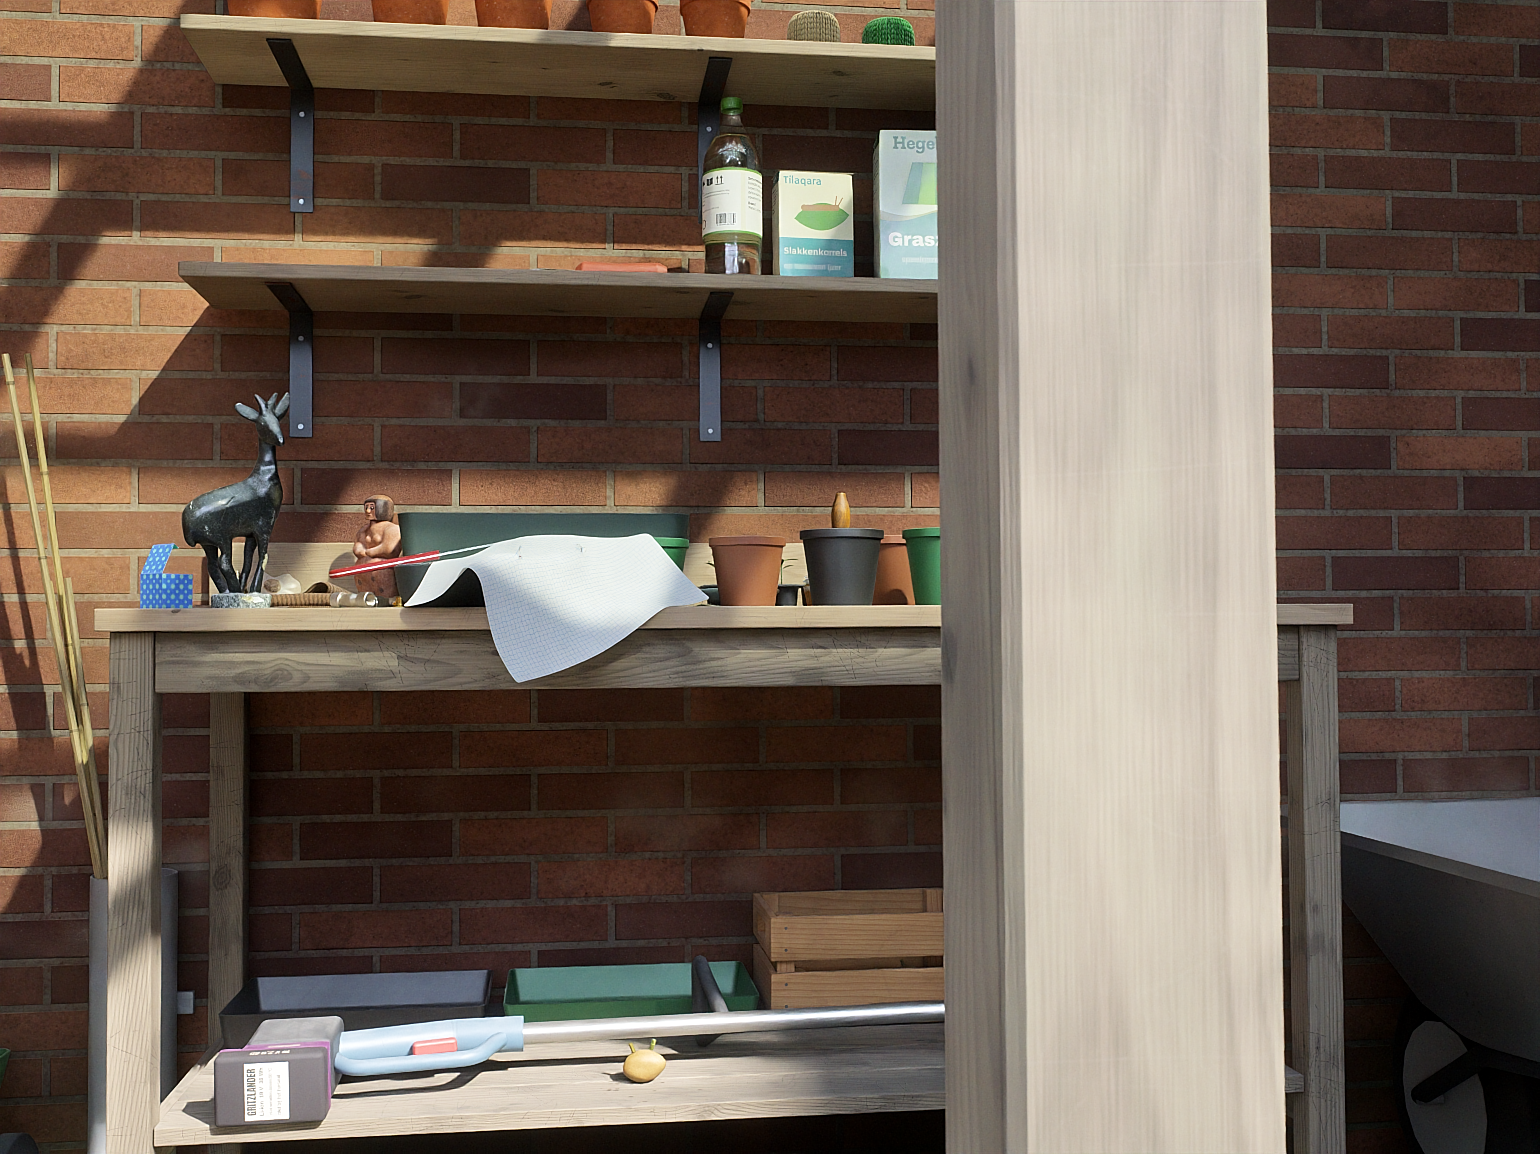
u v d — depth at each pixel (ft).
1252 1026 1.574
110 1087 5.429
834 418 7.647
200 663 5.531
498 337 7.447
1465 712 8.029
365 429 7.351
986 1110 1.630
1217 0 1.605
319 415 7.325
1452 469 8.065
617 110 7.558
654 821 7.467
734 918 7.502
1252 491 1.593
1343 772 7.932
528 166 7.492
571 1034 6.103
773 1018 6.210
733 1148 7.453
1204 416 1.589
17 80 7.198
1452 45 8.144
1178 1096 1.561
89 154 7.228
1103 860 1.559
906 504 7.680
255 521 5.832
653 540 5.946
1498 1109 6.727
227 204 7.302
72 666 6.883
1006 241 1.577
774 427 7.607
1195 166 1.596
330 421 7.331
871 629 5.853
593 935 7.412
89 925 6.858
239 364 7.285
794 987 6.756
